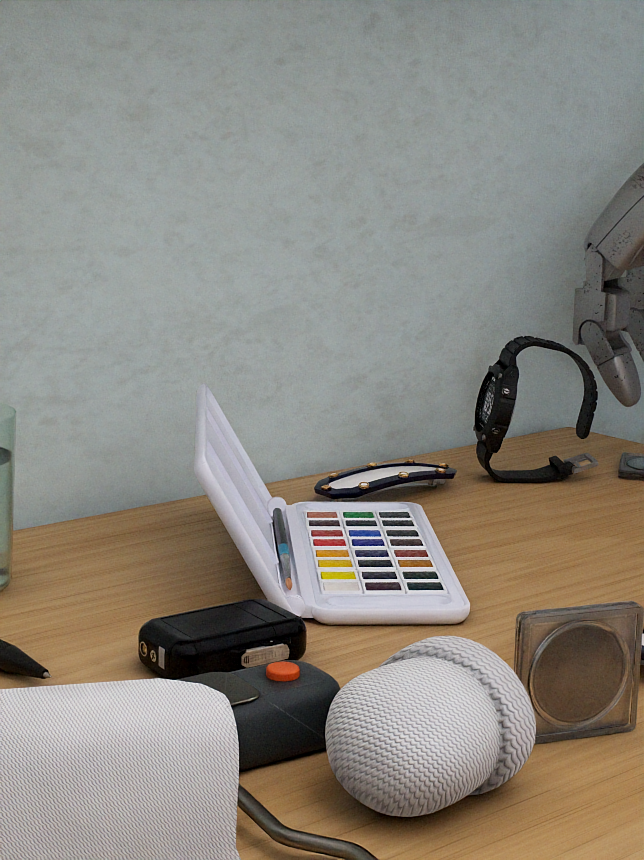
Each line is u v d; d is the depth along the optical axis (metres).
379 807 0.513
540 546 0.835
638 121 1.137
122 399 0.891
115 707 0.428
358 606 0.709
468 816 0.527
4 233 0.824
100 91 0.846
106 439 0.889
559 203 1.098
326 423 0.994
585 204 1.116
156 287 0.892
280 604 0.701
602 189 1.125
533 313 1.101
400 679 0.517
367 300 0.998
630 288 1.030
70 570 0.779
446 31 1.000
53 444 0.867
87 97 0.841
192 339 0.915
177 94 0.878
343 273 0.981
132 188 0.870
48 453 0.865
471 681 0.524
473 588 0.764
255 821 0.503
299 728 0.563
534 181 1.078
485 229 1.055
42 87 0.823
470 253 1.050
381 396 1.021
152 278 0.889
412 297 1.023
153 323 0.895
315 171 0.952
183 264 0.901
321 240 0.965
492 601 0.745
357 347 1.000
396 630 0.703
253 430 0.957
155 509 0.891
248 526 0.737
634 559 0.816
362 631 0.701
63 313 0.856
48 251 0.843
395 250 1.006
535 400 1.119
